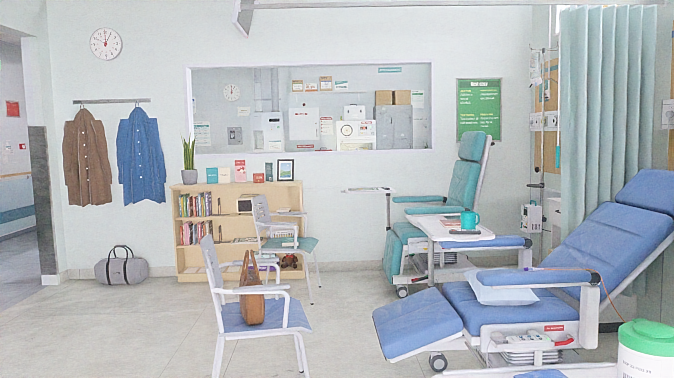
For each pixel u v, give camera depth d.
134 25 4.599
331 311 3.788
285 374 2.798
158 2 4.584
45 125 4.504
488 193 4.876
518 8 4.692
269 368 2.875
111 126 4.692
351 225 4.867
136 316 3.767
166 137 4.720
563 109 2.939
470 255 4.938
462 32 4.701
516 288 2.066
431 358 2.785
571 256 2.484
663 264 2.955
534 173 4.775
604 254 2.288
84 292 4.390
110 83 4.649
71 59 4.613
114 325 3.590
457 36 4.703
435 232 2.562
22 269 5.226
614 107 2.897
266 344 3.211
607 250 2.292
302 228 4.590
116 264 4.547
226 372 2.836
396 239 4.085
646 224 2.220
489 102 4.774
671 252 2.883
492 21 4.698
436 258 4.169
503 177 4.864
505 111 4.794
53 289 4.494
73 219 4.775
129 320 3.686
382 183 4.832
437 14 4.675
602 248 2.332
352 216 4.858
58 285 4.618
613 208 2.523
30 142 4.486
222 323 2.268
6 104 6.940
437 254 4.165
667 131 2.889
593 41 2.822
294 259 4.740
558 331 2.160
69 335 3.415
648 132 2.855
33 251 6.086
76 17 4.574
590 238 2.470
